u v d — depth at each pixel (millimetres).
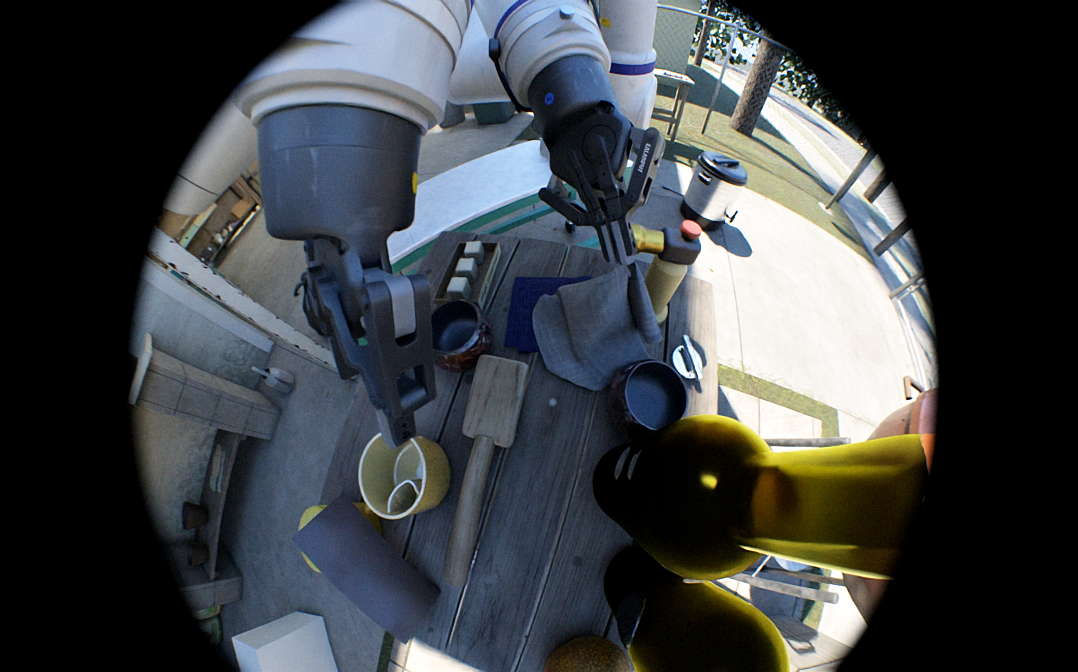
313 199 55
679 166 1464
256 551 763
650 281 254
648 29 231
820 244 1137
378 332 73
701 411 266
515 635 202
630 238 177
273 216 54
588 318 242
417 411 299
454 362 263
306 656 483
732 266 1080
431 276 374
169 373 409
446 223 565
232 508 848
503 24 94
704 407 267
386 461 255
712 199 995
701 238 1160
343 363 159
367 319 73
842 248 1124
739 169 842
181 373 473
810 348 879
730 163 861
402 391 99
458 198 604
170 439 546
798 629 390
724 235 1166
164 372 387
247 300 468
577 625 202
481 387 252
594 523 240
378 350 76
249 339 1016
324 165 51
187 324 606
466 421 250
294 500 858
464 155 1719
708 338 296
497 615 212
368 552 190
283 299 1368
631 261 194
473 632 205
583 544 233
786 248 1121
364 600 163
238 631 565
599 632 197
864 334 856
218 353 824
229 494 880
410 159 76
